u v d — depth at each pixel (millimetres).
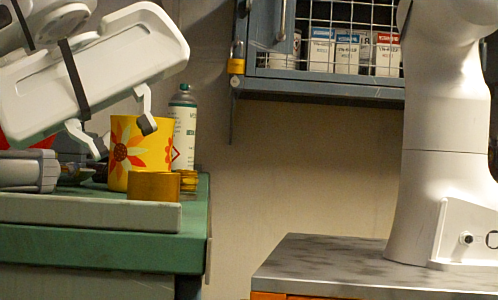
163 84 1958
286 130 1983
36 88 657
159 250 506
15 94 649
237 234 1979
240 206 1978
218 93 1969
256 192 1981
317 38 1713
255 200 1981
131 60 680
